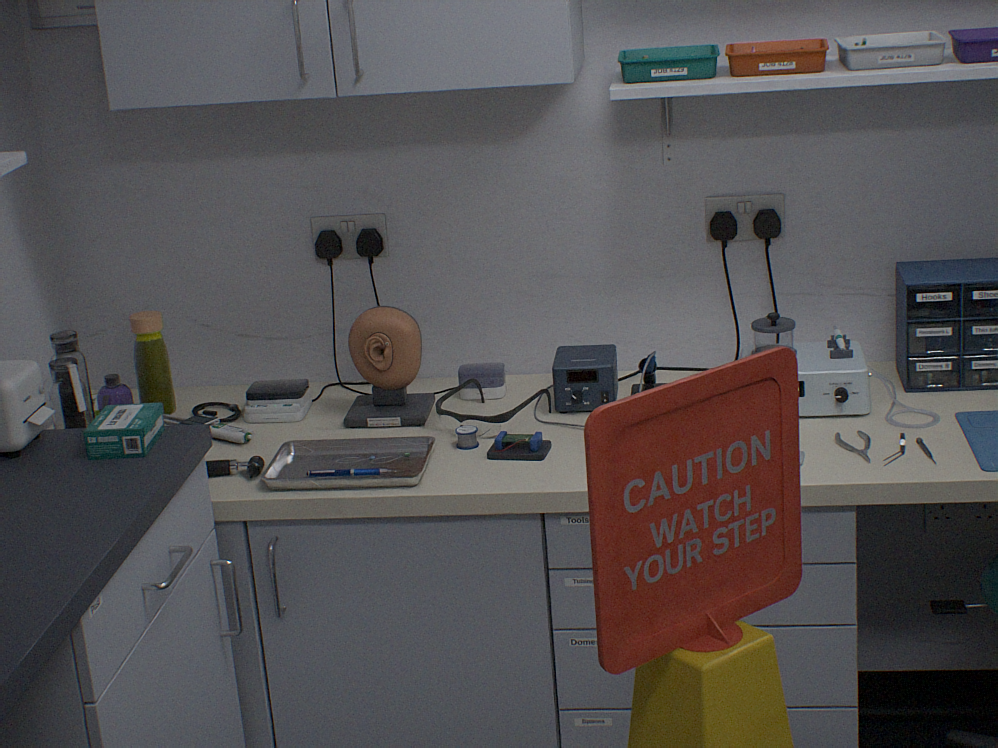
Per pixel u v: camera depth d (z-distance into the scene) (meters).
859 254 3.085
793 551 1.597
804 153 3.038
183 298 3.263
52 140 3.191
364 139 3.122
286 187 3.168
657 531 1.482
